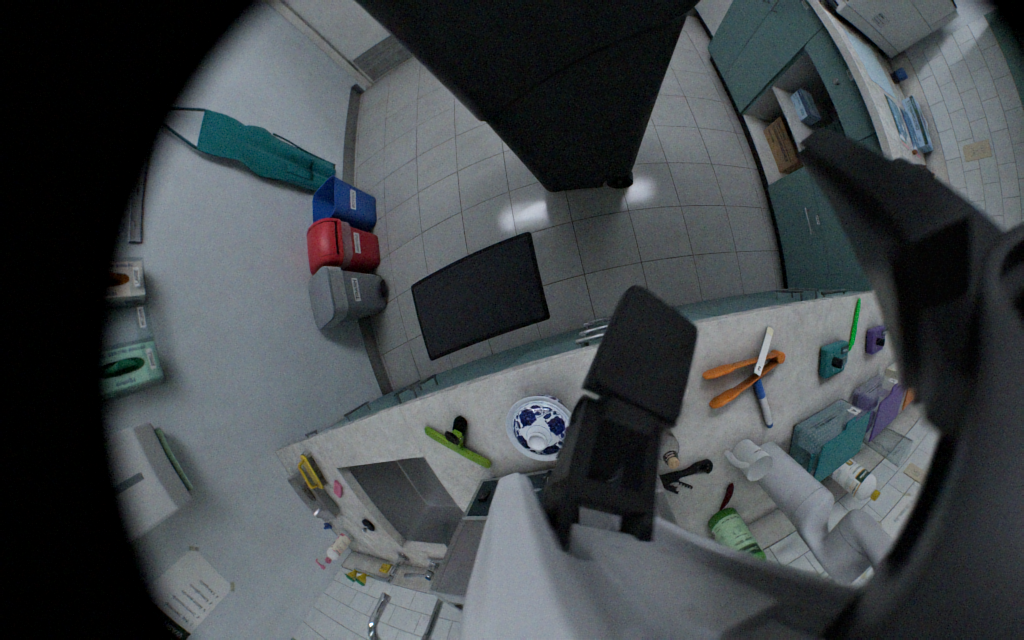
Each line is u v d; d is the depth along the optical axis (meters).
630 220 1.063
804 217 0.825
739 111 0.771
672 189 1.026
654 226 1.086
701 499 0.461
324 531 0.353
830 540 0.203
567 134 0.488
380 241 0.822
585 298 1.159
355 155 0.521
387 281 0.916
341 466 0.321
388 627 0.223
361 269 0.764
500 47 0.129
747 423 0.414
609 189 0.994
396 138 0.591
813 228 0.802
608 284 1.153
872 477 0.359
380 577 0.331
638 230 1.084
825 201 0.653
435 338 1.081
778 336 0.369
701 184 1.027
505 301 1.096
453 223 0.913
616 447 0.069
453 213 0.893
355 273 0.673
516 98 0.279
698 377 0.369
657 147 0.929
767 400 0.406
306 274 0.446
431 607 0.343
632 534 0.054
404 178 0.726
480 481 0.352
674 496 0.444
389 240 0.839
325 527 0.343
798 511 0.277
